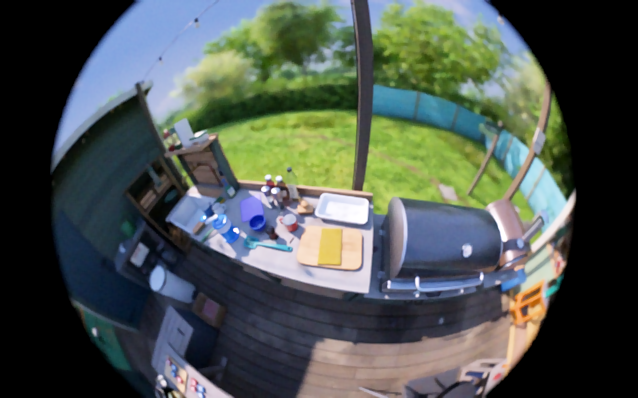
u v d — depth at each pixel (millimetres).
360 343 911
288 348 936
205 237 874
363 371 677
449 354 470
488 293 715
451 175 2826
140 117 932
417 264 484
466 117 4221
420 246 491
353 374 670
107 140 503
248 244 847
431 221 526
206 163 1151
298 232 882
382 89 5457
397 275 524
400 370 577
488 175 2618
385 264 722
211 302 1243
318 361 822
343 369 729
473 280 433
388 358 722
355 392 501
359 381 596
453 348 499
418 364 556
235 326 1077
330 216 938
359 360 777
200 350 658
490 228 401
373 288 707
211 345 816
